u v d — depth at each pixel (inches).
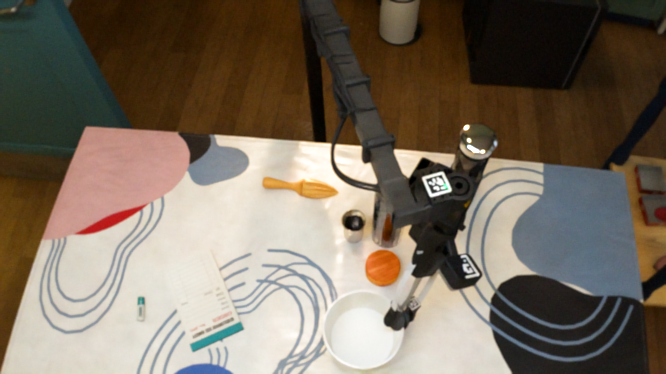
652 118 56.81
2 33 48.58
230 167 45.19
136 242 41.83
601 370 35.76
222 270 40.54
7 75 55.16
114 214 43.16
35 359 36.89
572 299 38.61
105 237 42.10
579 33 73.44
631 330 37.12
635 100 84.47
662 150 79.26
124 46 93.10
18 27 47.02
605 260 40.08
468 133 36.85
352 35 92.36
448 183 26.29
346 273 40.24
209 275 40.02
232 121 83.45
